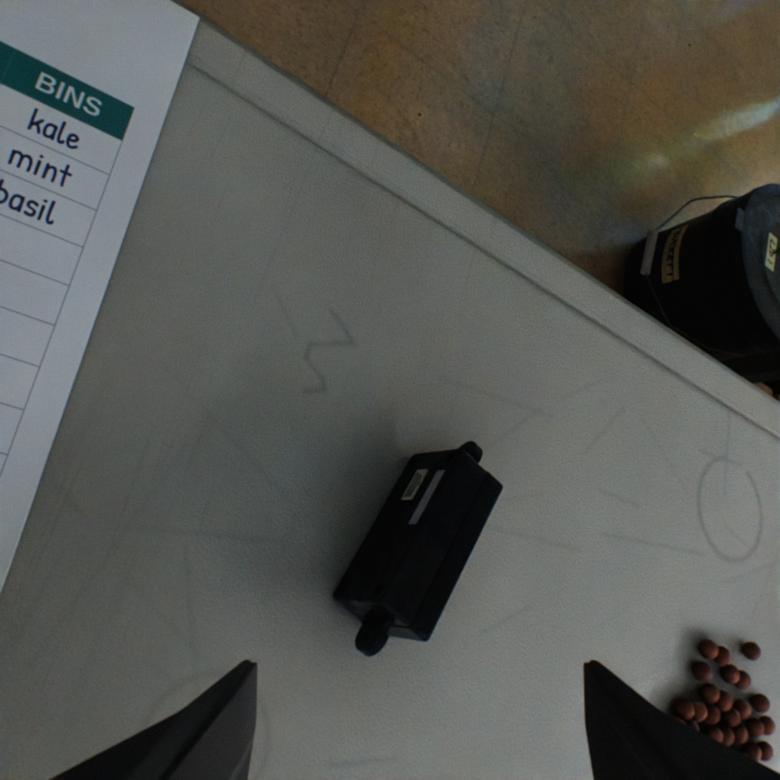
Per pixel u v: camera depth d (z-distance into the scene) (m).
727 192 1.972
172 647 0.320
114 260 0.337
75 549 0.308
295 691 0.344
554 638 0.428
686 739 0.128
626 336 0.512
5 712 0.285
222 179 0.375
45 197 0.327
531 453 0.446
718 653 0.488
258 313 0.371
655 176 1.822
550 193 1.615
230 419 0.353
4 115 0.324
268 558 0.350
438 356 0.424
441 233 0.442
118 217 0.342
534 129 1.627
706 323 1.545
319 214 0.400
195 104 0.375
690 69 1.991
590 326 0.494
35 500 0.304
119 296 0.337
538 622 0.425
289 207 0.392
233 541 0.343
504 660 0.408
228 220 0.372
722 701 0.479
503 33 1.634
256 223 0.380
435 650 0.387
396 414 0.402
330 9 1.397
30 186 0.324
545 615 0.428
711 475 0.529
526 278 0.474
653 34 1.933
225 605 0.335
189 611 0.327
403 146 1.426
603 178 1.717
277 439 0.363
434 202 0.444
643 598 0.471
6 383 0.305
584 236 1.646
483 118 1.552
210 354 0.354
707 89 2.016
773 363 1.366
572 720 0.424
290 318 0.380
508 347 0.453
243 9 1.298
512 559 0.424
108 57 0.354
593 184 1.695
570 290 0.490
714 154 1.974
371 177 0.425
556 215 1.612
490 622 0.408
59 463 0.311
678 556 0.495
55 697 0.294
